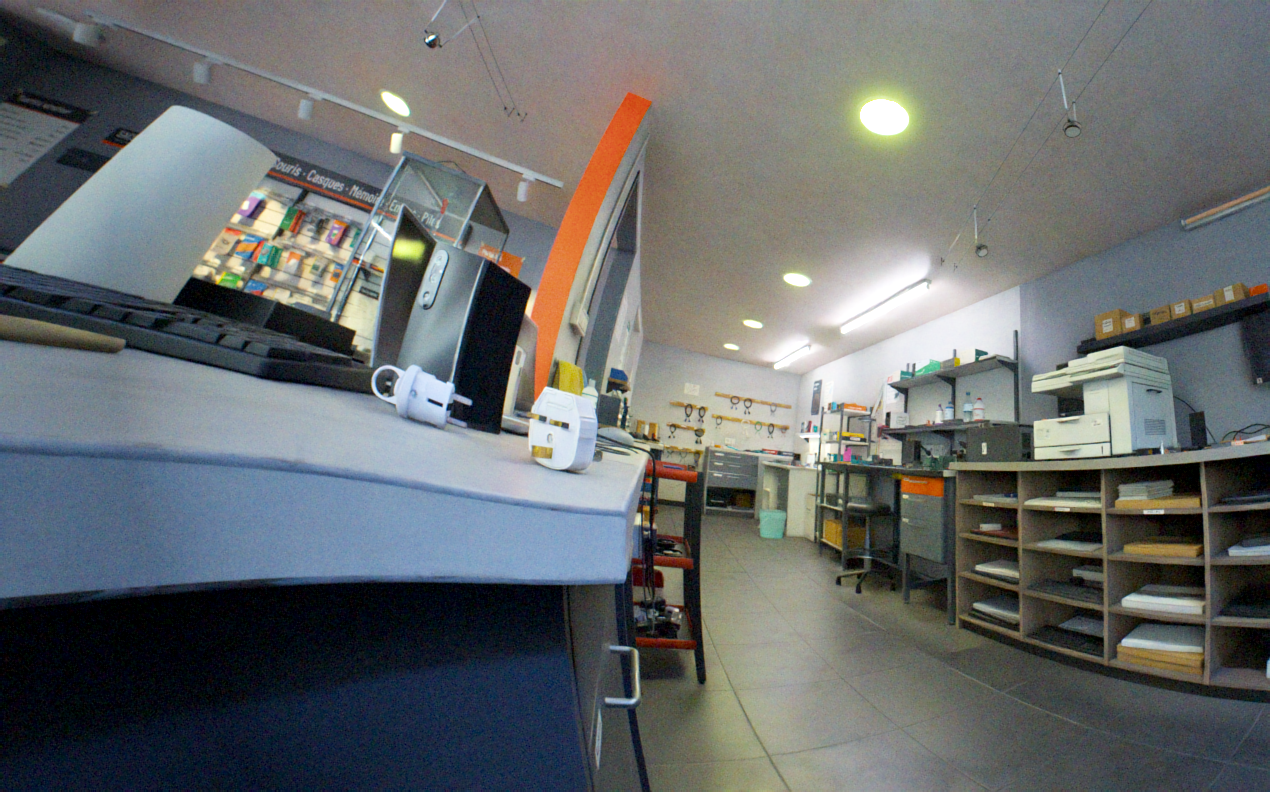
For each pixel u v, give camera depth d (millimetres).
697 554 1125
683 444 4746
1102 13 1191
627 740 221
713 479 4534
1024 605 1701
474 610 68
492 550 73
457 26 642
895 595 2440
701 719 713
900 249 2631
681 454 4682
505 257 1756
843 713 981
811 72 1364
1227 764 637
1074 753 822
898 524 3457
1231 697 975
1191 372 2040
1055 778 705
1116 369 1671
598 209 1134
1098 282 2637
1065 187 2068
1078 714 1051
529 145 1358
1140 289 2400
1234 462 1583
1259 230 1957
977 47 1321
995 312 3275
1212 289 2075
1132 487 1571
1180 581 1644
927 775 709
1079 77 1442
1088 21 1222
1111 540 1547
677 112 1432
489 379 221
